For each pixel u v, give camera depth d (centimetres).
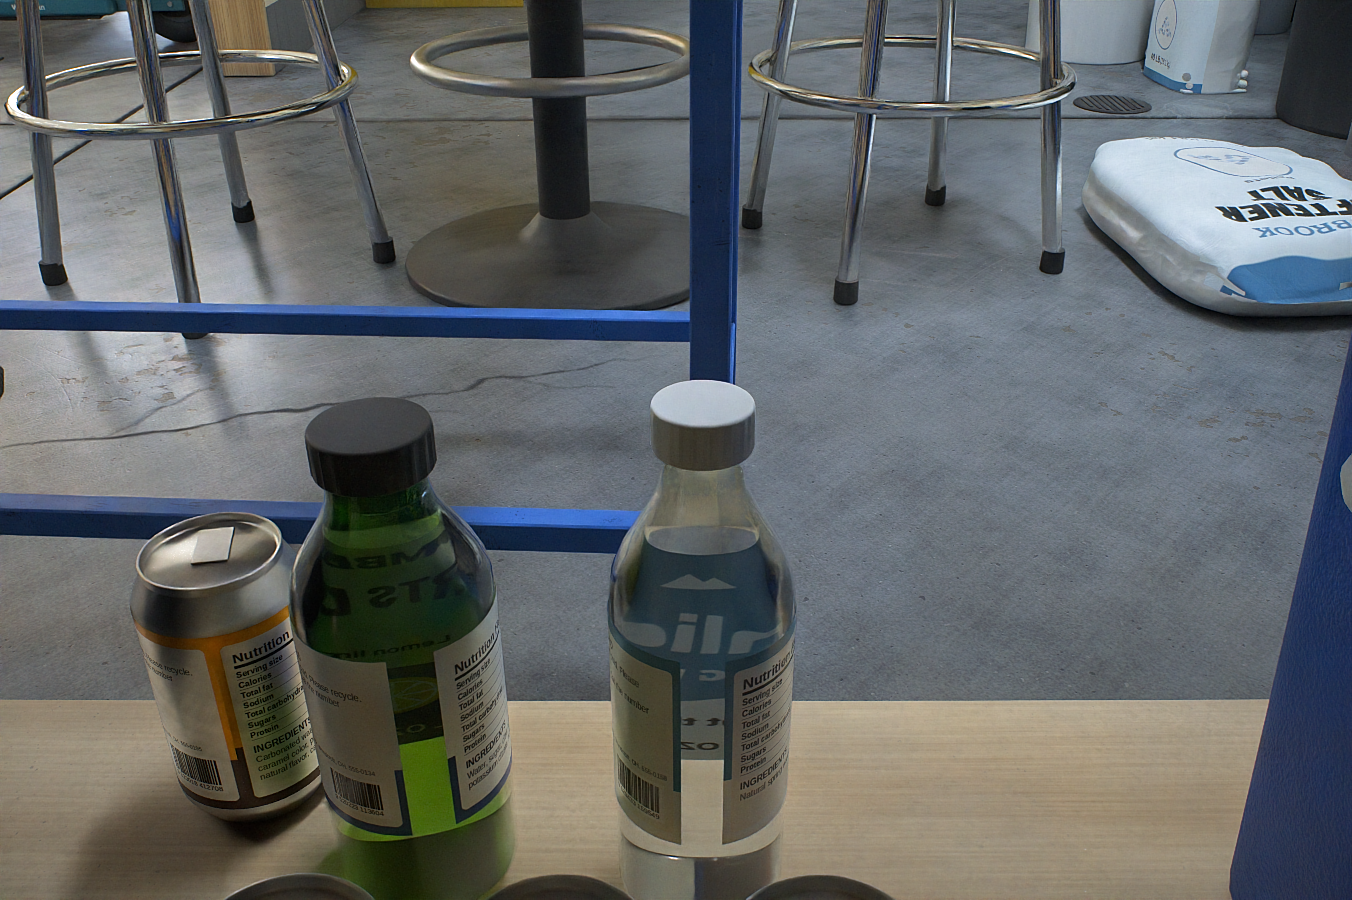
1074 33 270.0
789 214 182.5
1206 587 99.7
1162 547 104.8
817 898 32.6
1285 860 42.3
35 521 86.7
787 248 169.7
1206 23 240.5
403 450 39.1
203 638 45.7
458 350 140.9
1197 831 50.8
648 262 157.5
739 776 42.5
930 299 153.4
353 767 43.3
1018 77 261.1
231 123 136.4
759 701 41.3
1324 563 39.0
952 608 97.5
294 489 114.1
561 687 89.5
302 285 158.9
